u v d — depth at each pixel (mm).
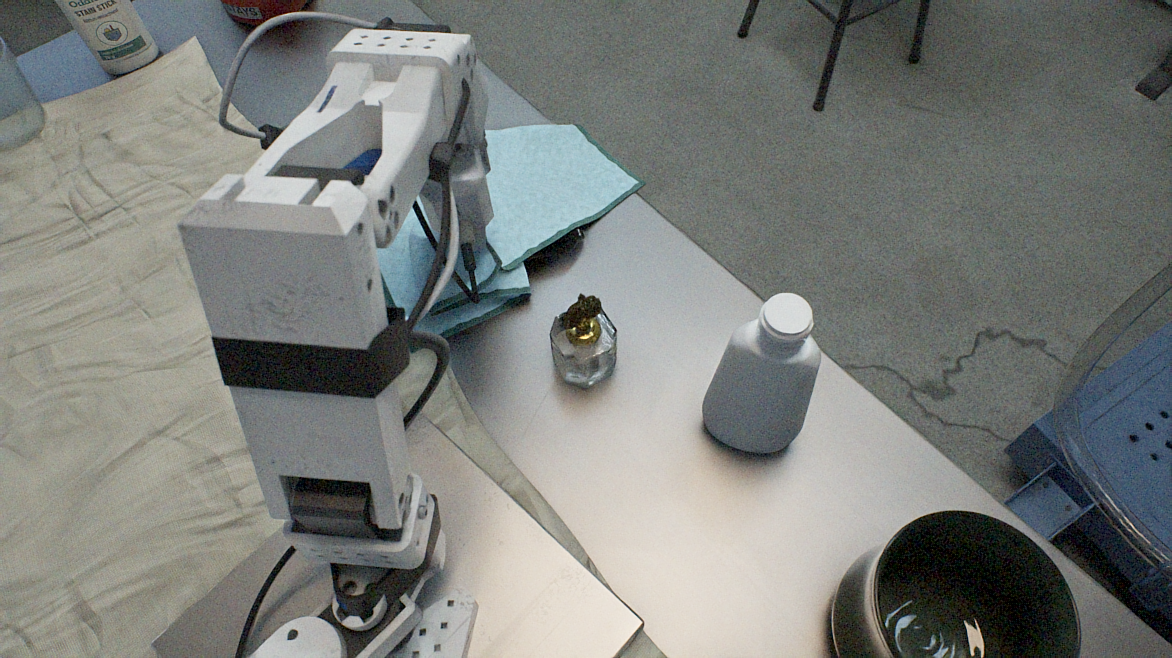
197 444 485
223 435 488
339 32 669
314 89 636
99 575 447
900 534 370
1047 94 1833
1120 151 1745
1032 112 1806
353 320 259
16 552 454
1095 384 1264
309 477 305
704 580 441
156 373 510
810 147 1764
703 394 498
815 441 481
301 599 429
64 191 587
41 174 595
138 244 561
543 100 1849
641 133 1793
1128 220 1651
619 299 534
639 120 1813
